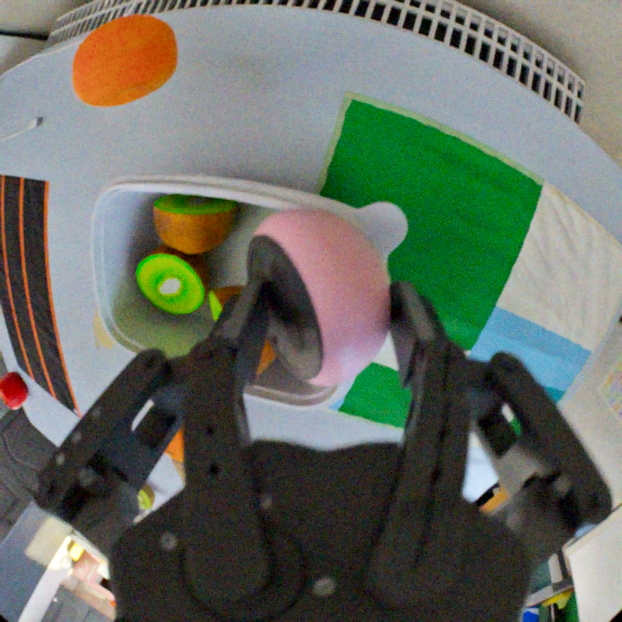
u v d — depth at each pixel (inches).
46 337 12.14
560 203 6.04
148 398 2.69
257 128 6.88
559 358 7.85
